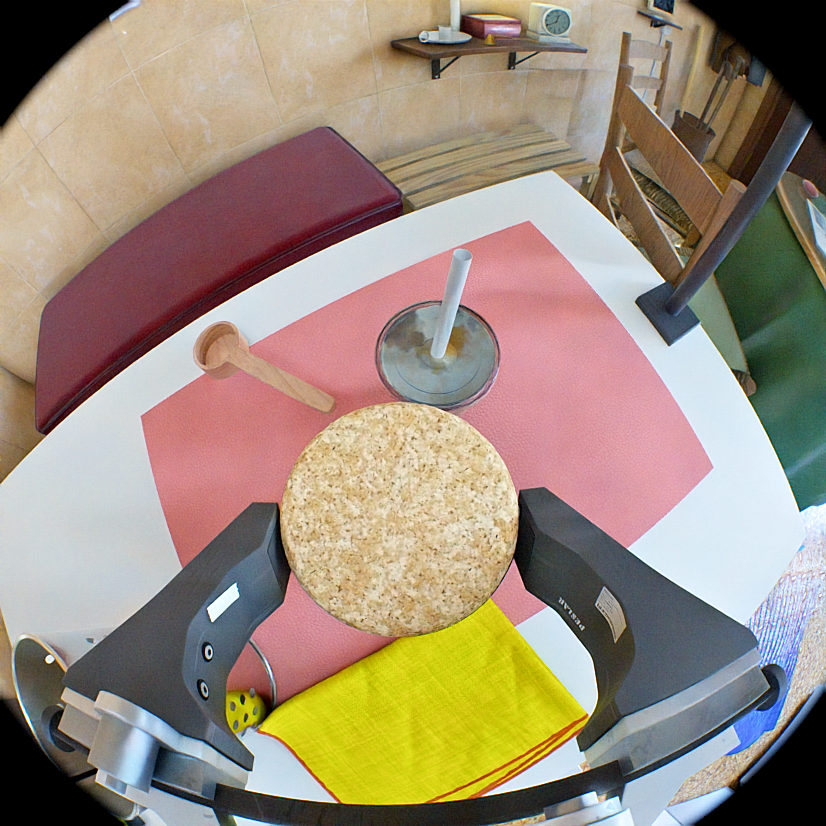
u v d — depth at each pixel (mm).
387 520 105
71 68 237
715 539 260
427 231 383
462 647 246
